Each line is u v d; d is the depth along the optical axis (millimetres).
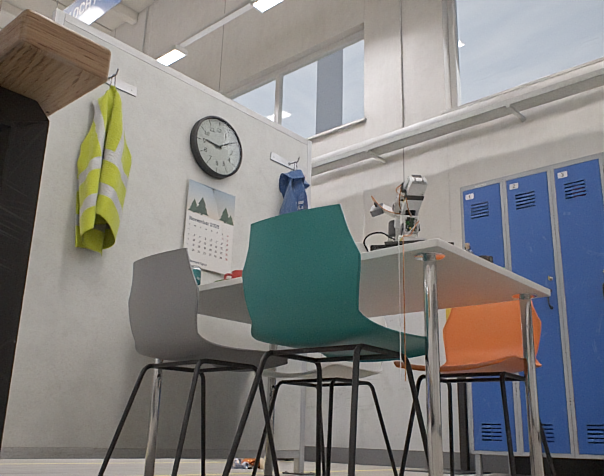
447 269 2048
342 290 1742
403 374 4856
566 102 4493
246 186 3423
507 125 4759
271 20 6960
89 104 2785
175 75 3183
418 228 1960
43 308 2476
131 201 2862
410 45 5565
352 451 1589
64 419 2464
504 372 2338
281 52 6719
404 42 5619
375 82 5737
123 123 2838
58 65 447
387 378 4942
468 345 2790
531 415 2232
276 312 1861
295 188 3606
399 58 5614
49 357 2461
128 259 2799
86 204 2555
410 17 5640
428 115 5263
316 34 6417
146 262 2360
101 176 2638
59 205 2600
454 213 4886
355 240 5470
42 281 2492
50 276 2520
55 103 499
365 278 2194
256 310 1923
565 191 4057
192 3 8132
